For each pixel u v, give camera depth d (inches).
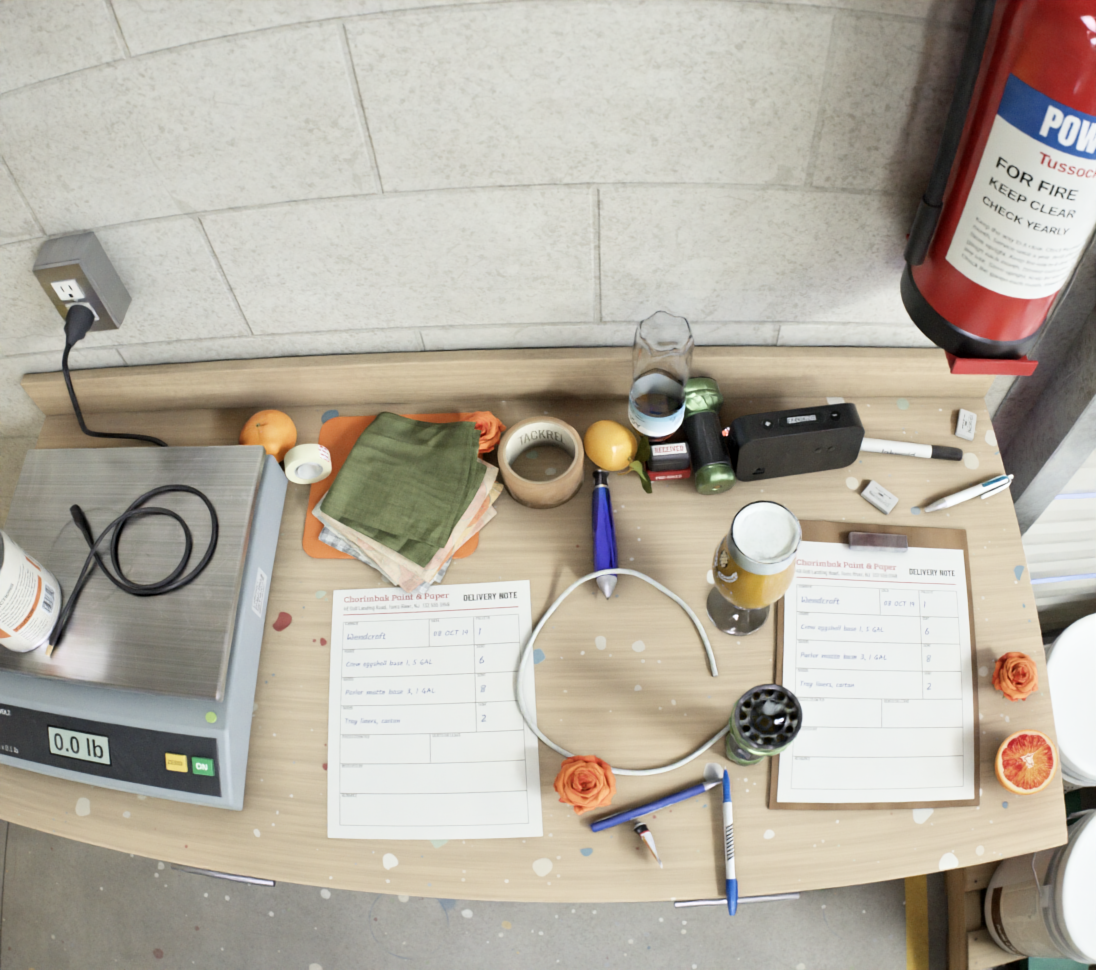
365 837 30.12
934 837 28.71
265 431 38.02
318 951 56.74
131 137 27.52
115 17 22.85
